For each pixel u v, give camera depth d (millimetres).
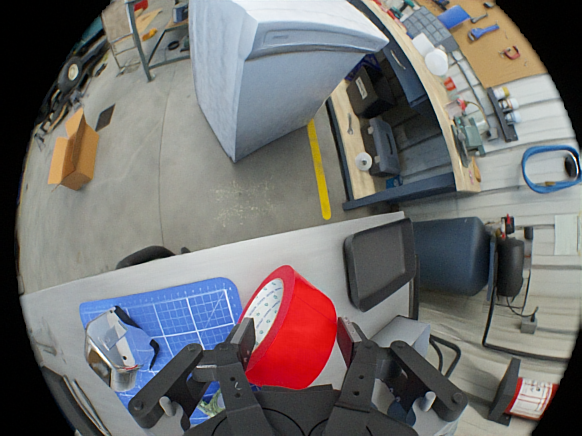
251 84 392
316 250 228
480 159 616
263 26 181
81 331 69
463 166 455
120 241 647
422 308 889
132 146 649
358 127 1164
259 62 317
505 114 288
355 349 86
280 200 1082
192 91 803
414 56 393
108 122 493
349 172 1128
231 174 957
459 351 390
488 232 486
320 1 226
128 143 629
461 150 427
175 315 153
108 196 586
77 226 426
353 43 347
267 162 1047
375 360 68
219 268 180
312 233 226
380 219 278
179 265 161
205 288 170
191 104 814
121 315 110
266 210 1046
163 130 748
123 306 121
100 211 555
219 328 174
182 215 840
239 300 186
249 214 1005
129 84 517
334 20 239
